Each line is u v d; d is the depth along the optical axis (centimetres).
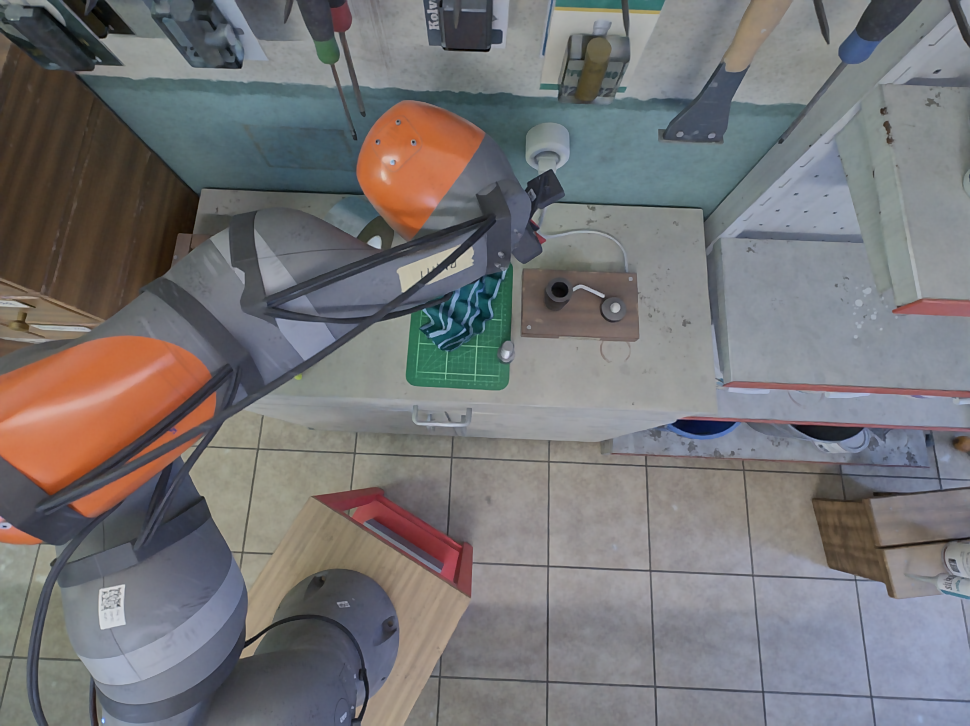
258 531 158.9
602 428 116.1
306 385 81.5
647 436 153.0
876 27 41.0
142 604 40.2
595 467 164.3
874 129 53.9
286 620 71.0
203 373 36.0
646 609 153.9
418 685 88.2
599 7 39.8
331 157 80.6
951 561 127.1
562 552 157.8
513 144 75.4
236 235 39.1
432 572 93.8
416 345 82.9
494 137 74.1
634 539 158.9
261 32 57.8
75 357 32.5
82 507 32.5
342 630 73.2
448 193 43.1
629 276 84.1
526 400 81.1
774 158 72.2
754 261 87.3
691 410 80.8
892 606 154.5
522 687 148.5
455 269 44.0
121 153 73.6
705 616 153.5
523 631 152.2
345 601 82.6
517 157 78.5
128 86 67.1
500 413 95.9
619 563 157.1
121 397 32.6
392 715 87.0
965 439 162.5
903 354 83.3
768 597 154.9
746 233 92.4
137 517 43.3
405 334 83.7
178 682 42.7
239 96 68.0
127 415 32.7
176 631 41.7
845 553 149.0
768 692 148.7
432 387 81.5
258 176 86.8
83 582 40.2
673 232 88.6
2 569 155.7
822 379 82.2
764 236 93.2
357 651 74.8
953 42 51.4
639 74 61.4
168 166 85.0
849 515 145.9
